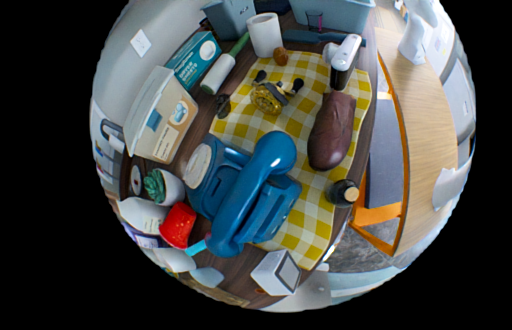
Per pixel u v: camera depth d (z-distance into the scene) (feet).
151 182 0.578
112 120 0.795
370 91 0.950
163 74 0.743
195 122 1.082
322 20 1.287
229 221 0.407
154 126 0.672
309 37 1.220
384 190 2.522
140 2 0.492
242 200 0.440
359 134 0.840
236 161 0.623
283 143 0.568
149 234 0.424
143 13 0.719
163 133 0.810
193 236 0.655
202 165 0.629
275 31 1.063
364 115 0.882
